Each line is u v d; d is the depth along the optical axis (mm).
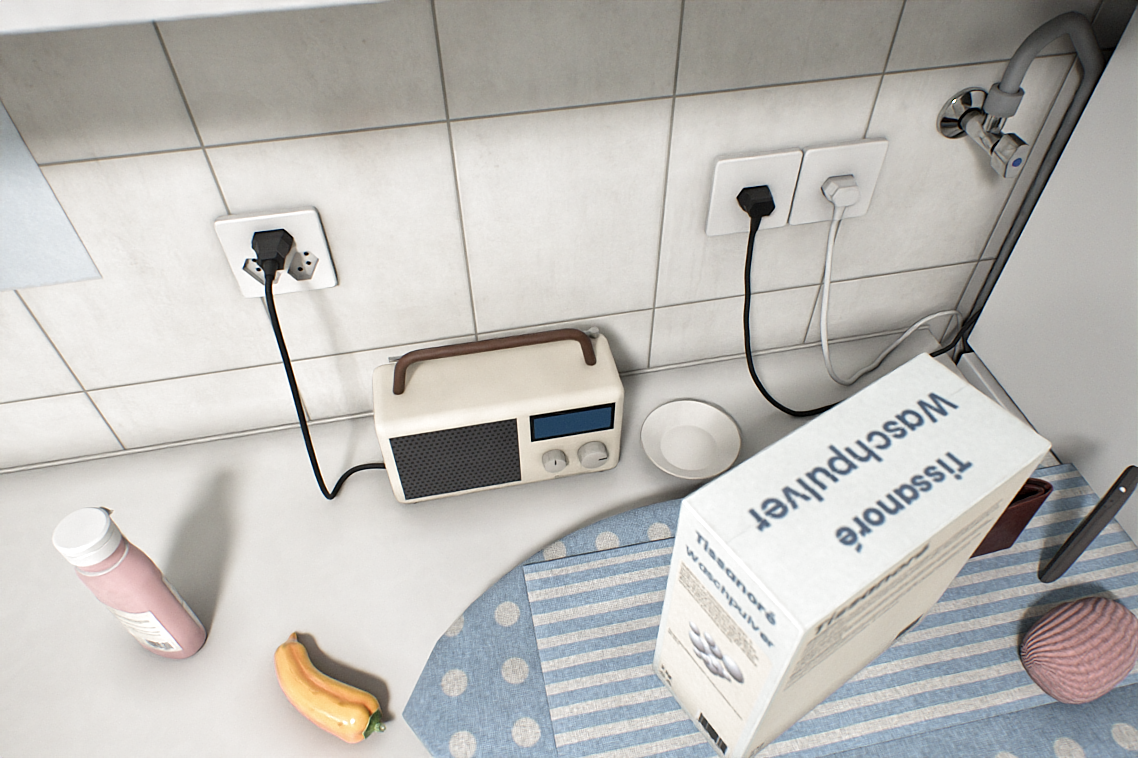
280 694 690
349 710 641
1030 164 840
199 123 627
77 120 606
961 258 924
